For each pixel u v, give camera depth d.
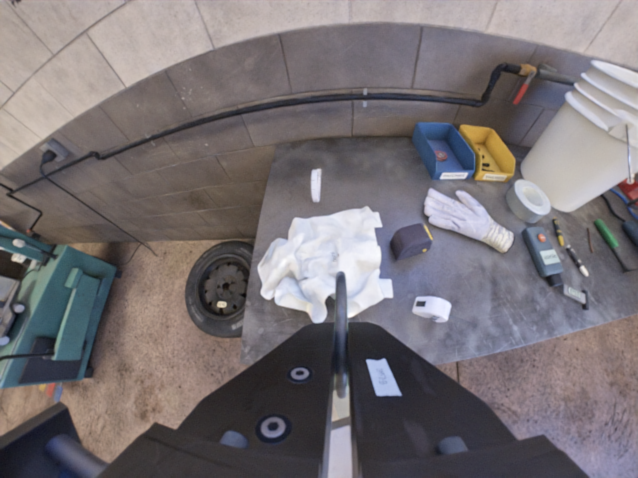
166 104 0.549
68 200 0.996
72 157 0.671
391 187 0.537
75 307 0.937
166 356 1.099
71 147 0.619
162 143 0.699
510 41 0.337
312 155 0.638
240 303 1.115
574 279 0.326
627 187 0.402
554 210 0.432
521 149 0.579
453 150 0.579
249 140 0.734
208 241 1.554
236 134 0.704
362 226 0.456
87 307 1.029
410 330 0.355
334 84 0.541
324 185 0.565
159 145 0.706
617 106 0.200
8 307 0.649
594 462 0.441
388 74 0.498
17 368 0.574
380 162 0.590
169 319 1.242
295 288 0.415
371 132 0.698
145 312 1.280
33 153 0.596
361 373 0.052
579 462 0.467
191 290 1.137
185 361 1.082
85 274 1.127
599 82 0.217
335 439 0.252
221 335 0.995
